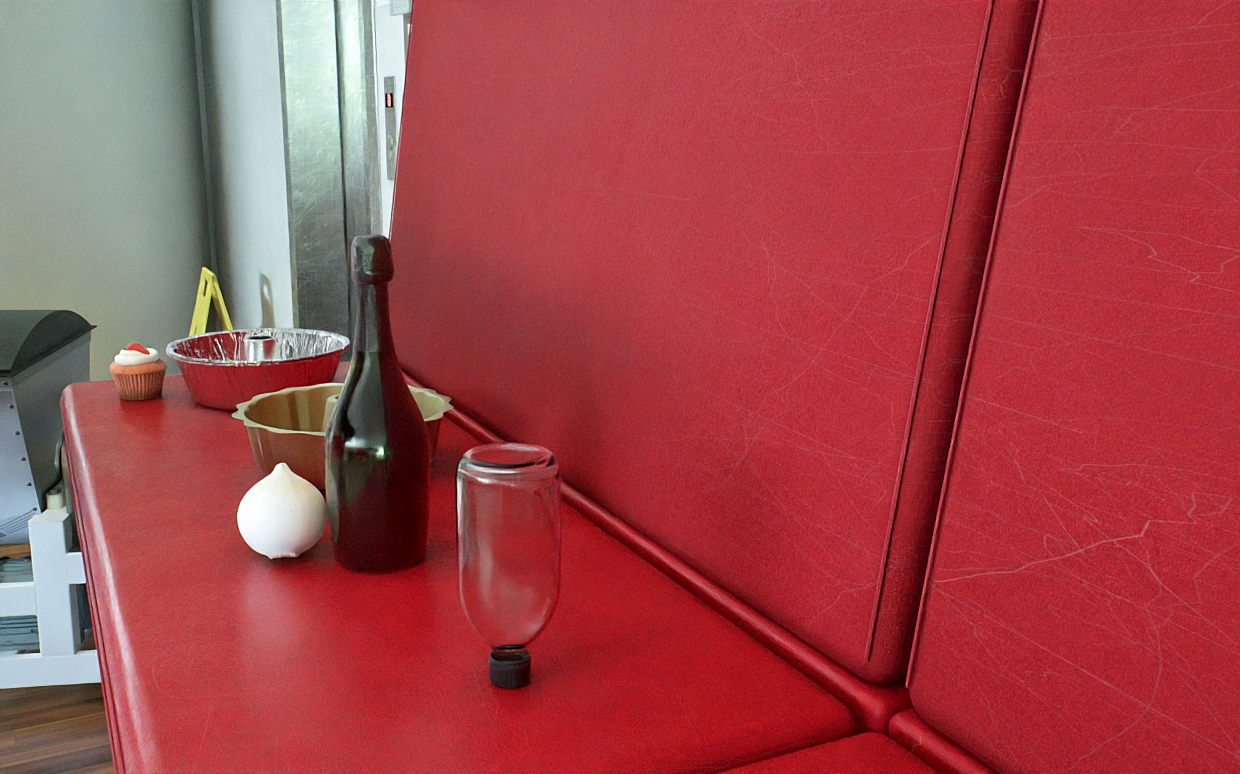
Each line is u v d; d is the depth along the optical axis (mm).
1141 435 646
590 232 1259
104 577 1054
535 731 787
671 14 1125
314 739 772
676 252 1096
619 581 1039
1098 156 682
